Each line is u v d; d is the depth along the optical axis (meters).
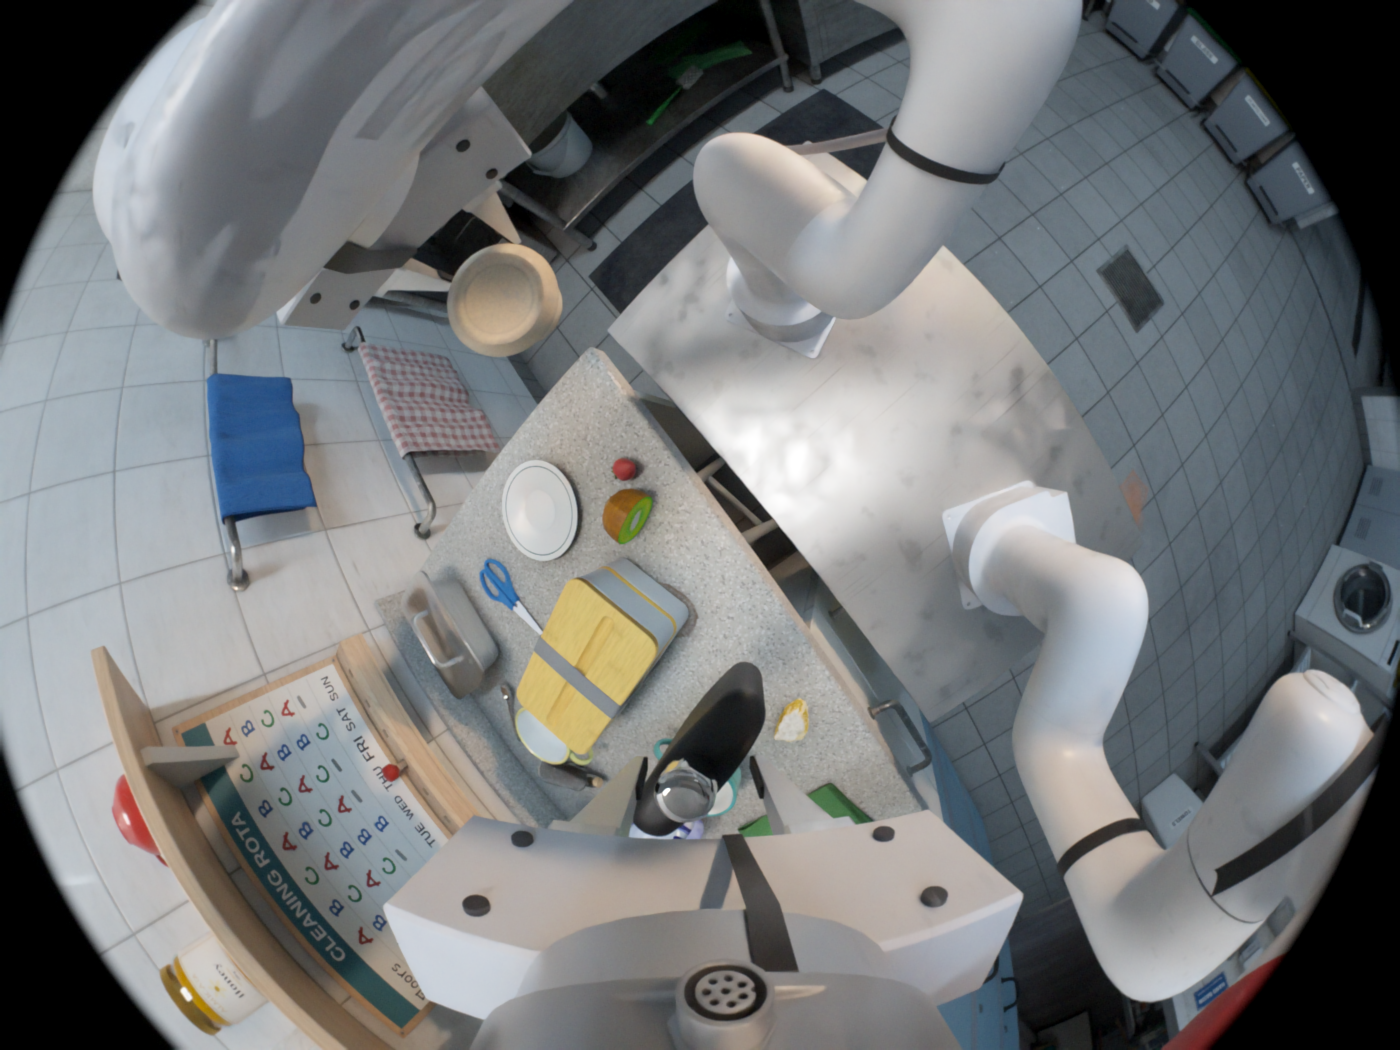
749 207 0.205
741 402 0.500
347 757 0.380
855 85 0.850
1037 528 0.321
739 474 0.519
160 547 0.247
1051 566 0.241
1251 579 0.588
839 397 0.460
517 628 0.531
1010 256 0.860
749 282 0.355
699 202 0.238
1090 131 0.531
